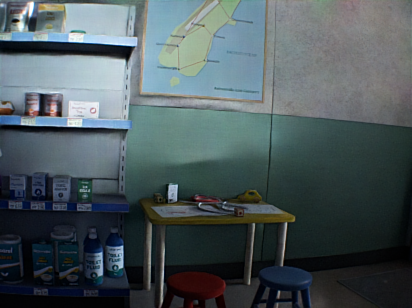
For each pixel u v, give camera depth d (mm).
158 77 2019
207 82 2090
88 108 1683
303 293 1494
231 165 2175
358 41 2339
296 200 2303
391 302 1835
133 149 2026
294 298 1653
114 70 1914
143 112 2024
